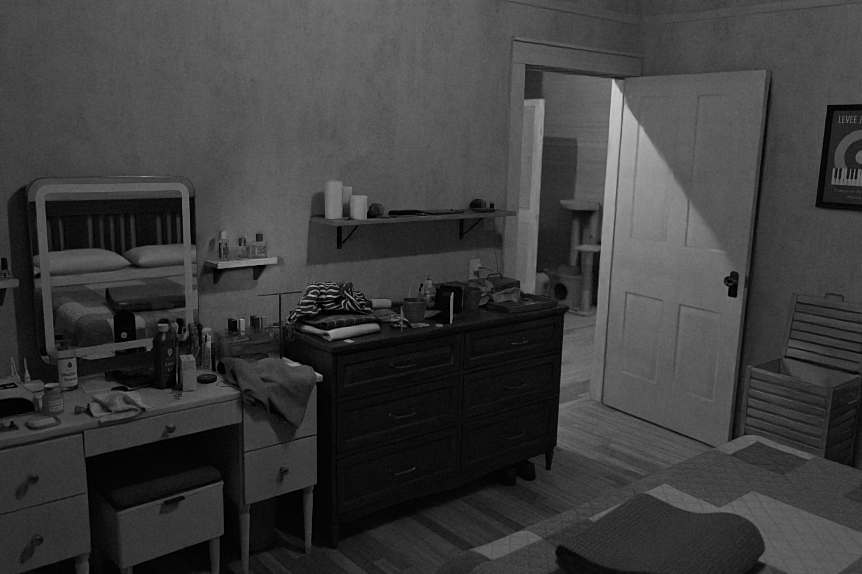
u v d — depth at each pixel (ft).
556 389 12.615
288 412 9.301
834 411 11.732
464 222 12.872
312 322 10.157
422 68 11.805
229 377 9.288
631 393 15.525
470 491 12.068
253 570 9.726
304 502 9.959
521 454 12.332
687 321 14.280
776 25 12.982
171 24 9.322
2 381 8.176
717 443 13.981
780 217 13.262
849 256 12.452
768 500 7.742
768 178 13.355
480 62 12.522
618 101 15.234
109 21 8.875
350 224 10.613
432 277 12.623
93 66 8.846
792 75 12.861
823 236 12.737
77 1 8.631
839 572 6.462
